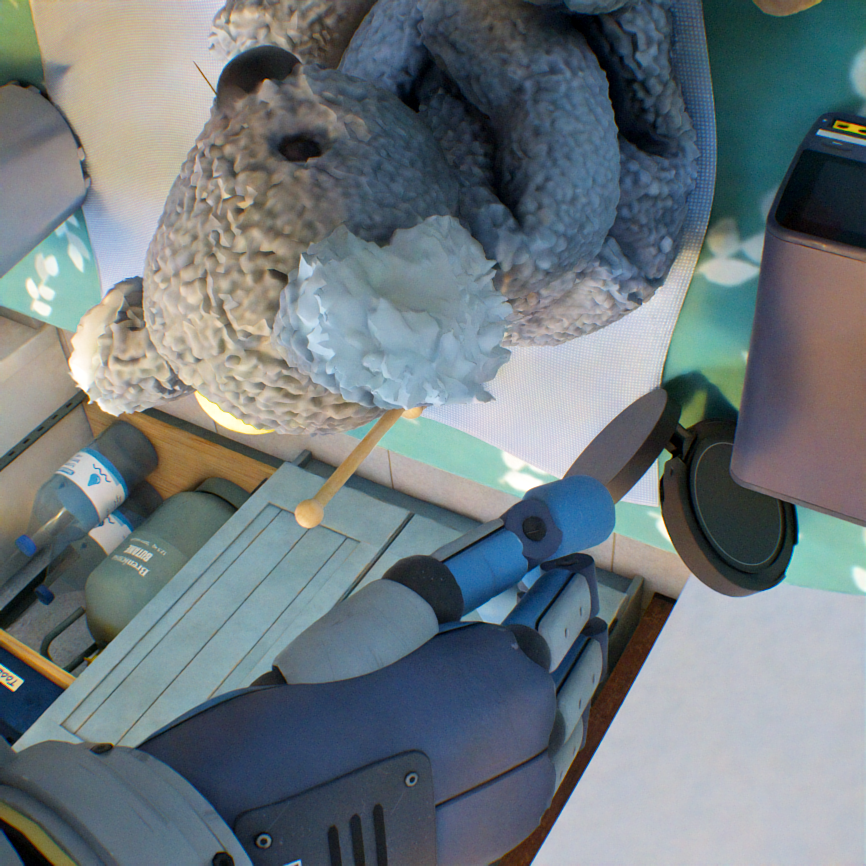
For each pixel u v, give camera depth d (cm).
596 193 30.8
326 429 29.2
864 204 27.9
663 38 32.3
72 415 268.8
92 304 64.4
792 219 27.9
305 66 27.9
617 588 191.7
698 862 93.5
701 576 38.5
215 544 201.5
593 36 32.7
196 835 15.2
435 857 18.9
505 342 38.4
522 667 20.0
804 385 30.2
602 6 28.9
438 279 25.4
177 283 26.4
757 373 31.0
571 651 23.5
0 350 245.0
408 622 20.0
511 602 27.3
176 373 28.9
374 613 19.9
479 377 25.6
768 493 33.5
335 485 45.3
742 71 33.2
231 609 189.3
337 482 45.4
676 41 33.8
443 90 33.8
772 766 99.1
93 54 50.0
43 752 15.8
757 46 32.4
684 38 33.6
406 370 23.3
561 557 24.5
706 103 34.6
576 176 30.3
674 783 103.8
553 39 31.0
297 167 26.2
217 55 36.9
